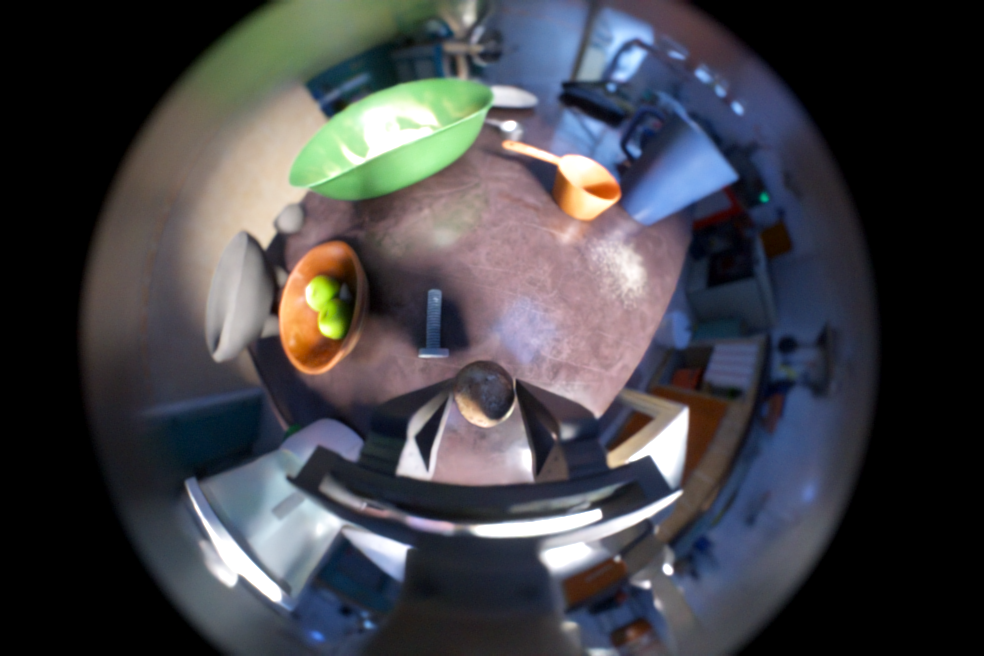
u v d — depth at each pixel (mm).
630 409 1045
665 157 73
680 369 912
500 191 198
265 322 156
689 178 68
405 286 198
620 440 918
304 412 200
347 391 199
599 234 196
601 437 1047
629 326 195
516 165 198
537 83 198
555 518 55
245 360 782
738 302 509
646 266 195
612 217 196
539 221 197
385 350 198
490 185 198
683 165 62
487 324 197
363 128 141
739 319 508
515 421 197
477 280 198
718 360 490
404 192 199
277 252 202
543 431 102
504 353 197
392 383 198
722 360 461
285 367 201
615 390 195
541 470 79
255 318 125
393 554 240
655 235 195
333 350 179
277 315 185
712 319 857
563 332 196
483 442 197
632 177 141
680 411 242
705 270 799
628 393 458
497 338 197
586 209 169
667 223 194
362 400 199
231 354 100
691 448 432
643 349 195
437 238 198
